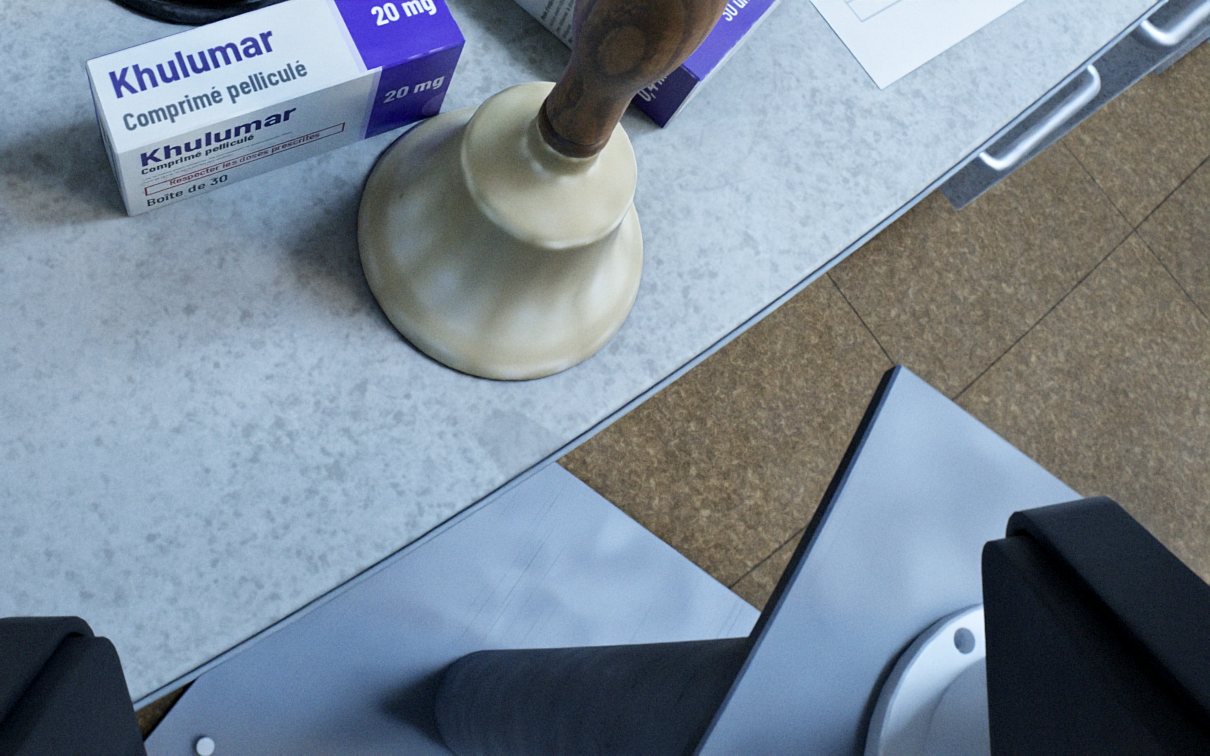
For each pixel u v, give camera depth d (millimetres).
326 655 1025
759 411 1203
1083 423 1218
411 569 1076
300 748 976
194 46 275
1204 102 1501
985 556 54
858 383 1228
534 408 276
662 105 316
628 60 190
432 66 288
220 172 292
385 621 1047
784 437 1189
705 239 305
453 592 1067
